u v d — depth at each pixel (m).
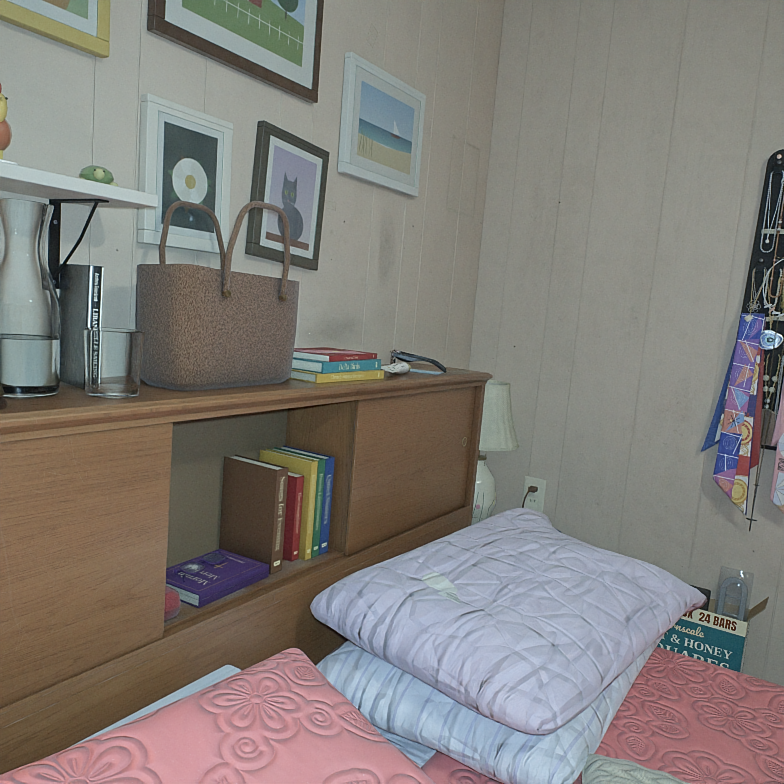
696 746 1.264
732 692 1.454
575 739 1.090
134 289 1.196
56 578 0.895
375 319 1.817
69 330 1.048
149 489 0.999
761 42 1.804
